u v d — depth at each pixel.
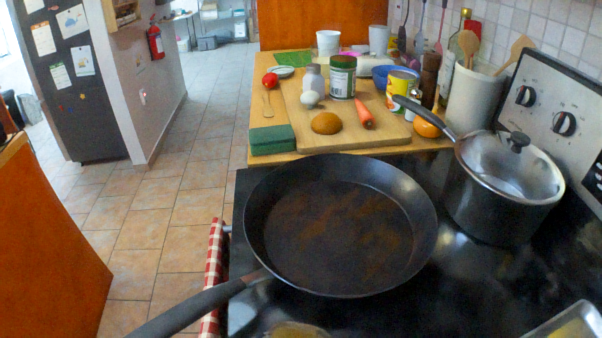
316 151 0.598
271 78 0.864
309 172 0.520
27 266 0.739
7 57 2.902
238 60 4.381
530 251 0.375
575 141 0.364
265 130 0.619
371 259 0.390
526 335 0.253
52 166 2.212
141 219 1.694
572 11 0.358
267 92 0.859
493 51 0.623
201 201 1.828
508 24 0.545
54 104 1.772
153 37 2.059
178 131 2.590
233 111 2.870
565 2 0.367
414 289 0.351
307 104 0.707
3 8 3.936
